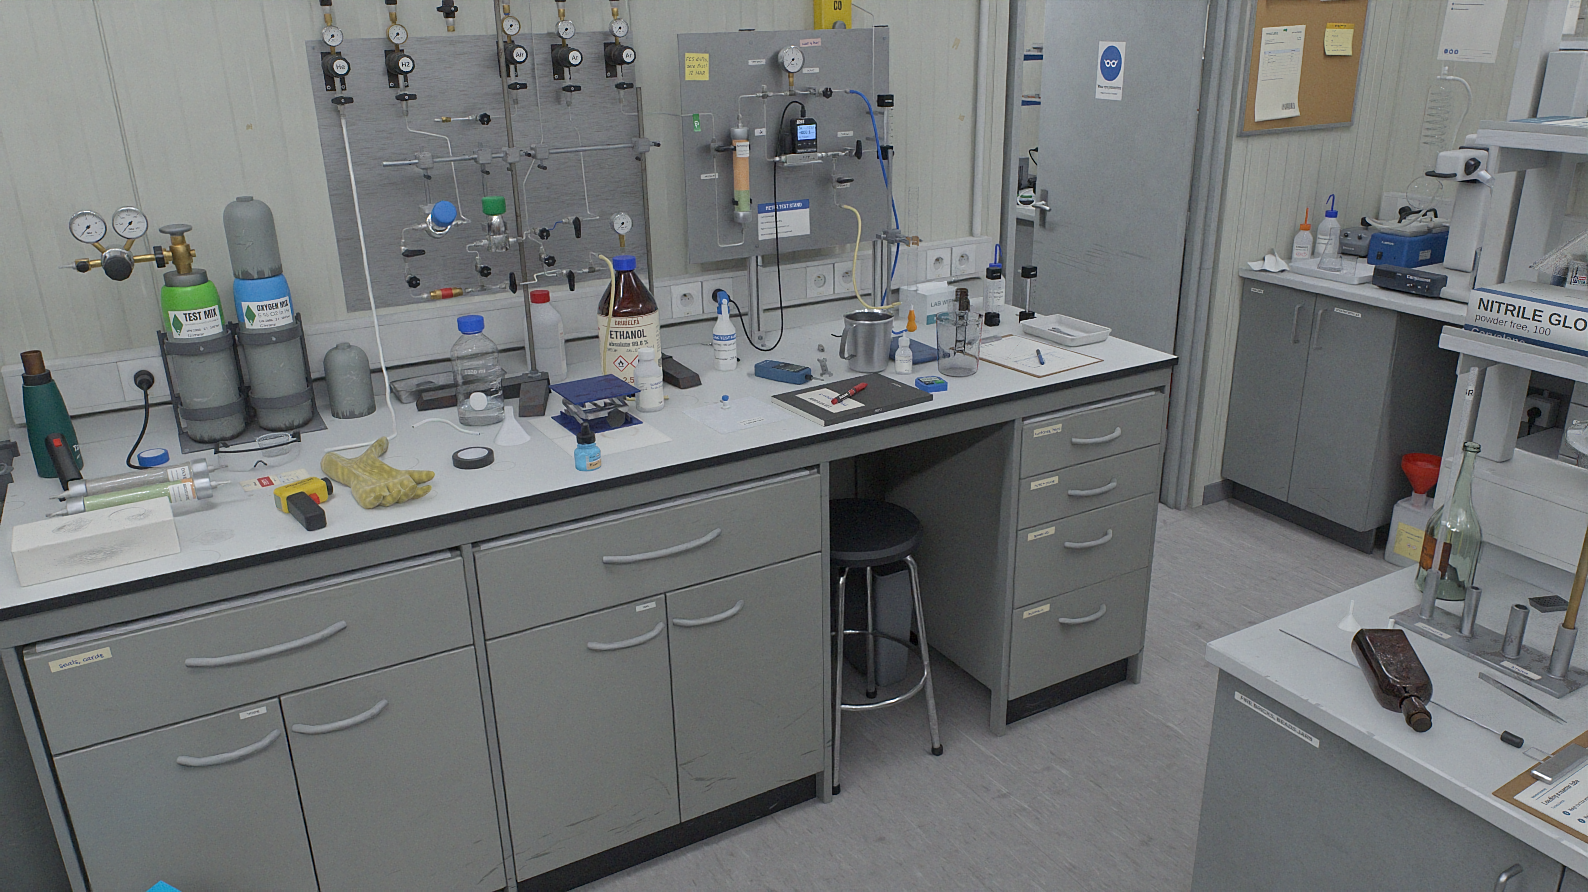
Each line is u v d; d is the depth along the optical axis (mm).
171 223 2411
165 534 1903
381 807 2182
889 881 2515
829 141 2962
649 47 2800
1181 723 3046
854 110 2971
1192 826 2663
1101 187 4356
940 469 3042
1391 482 3881
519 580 2182
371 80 2517
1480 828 1392
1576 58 1637
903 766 2897
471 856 2313
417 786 2206
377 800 2173
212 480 2091
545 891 2476
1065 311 4687
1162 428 2955
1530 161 1678
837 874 2539
